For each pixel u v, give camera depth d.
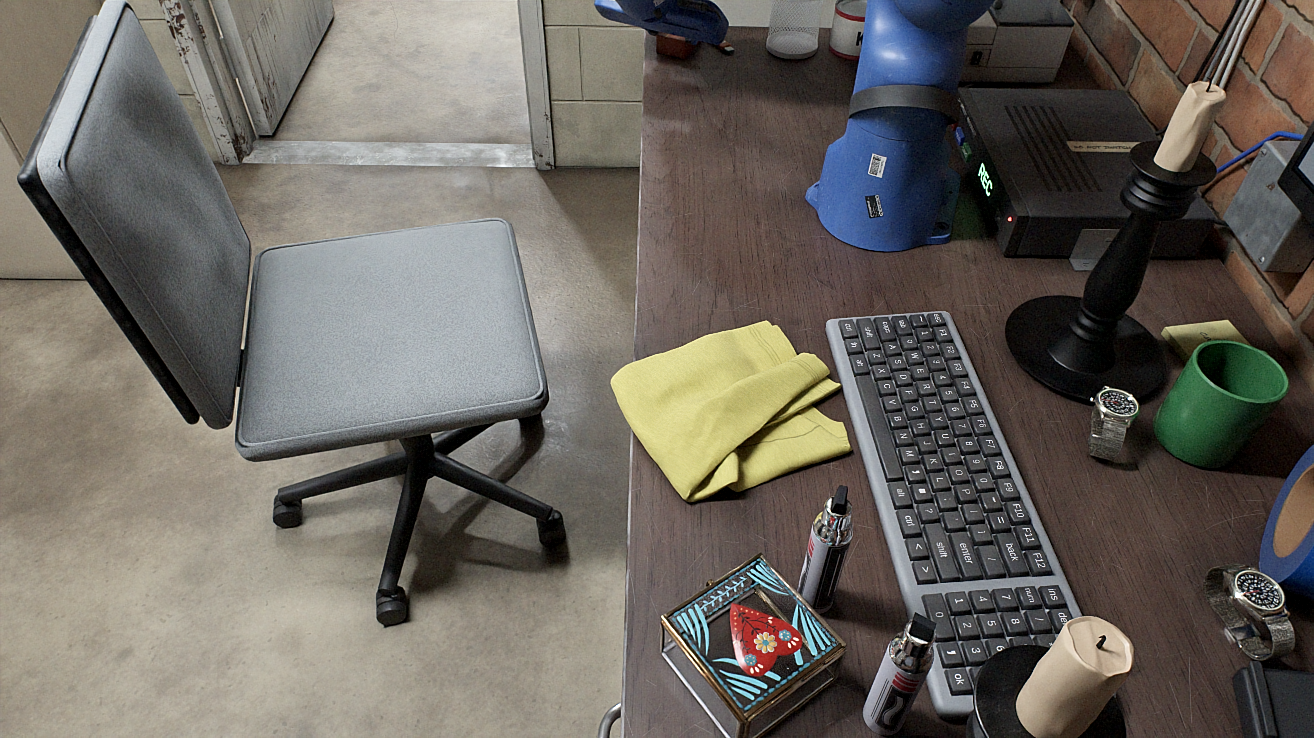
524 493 1.630
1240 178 1.050
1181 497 0.825
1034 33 1.309
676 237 1.091
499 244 1.530
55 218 0.963
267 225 2.323
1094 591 0.755
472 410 1.278
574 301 2.131
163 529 1.666
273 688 1.454
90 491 1.724
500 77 2.893
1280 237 0.917
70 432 1.827
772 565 0.705
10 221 2.033
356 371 1.310
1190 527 0.802
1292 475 0.782
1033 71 1.351
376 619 1.543
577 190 2.453
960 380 0.892
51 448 1.797
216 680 1.463
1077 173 1.089
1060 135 1.150
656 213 1.125
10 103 1.896
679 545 0.782
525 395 1.298
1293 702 0.661
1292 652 0.719
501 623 1.541
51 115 1.009
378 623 1.538
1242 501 0.823
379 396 1.280
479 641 1.517
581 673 1.479
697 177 1.182
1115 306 0.881
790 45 1.446
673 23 1.318
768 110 1.307
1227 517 0.810
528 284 2.172
